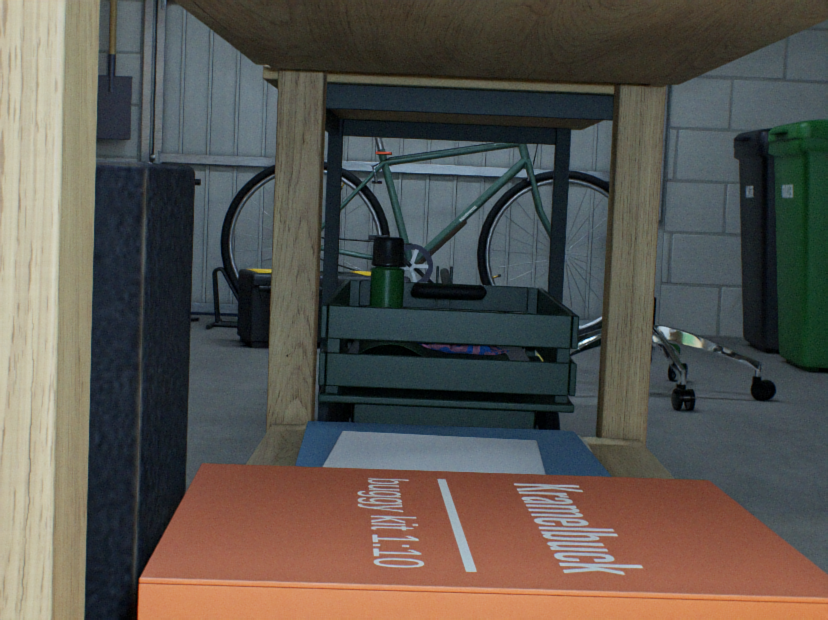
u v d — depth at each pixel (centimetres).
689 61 158.5
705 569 78.3
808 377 489.1
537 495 96.0
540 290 325.3
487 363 255.2
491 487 98.1
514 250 628.5
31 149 62.5
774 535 87.2
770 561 80.7
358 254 574.9
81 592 70.1
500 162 625.5
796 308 509.9
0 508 63.8
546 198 626.6
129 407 138.7
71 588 68.0
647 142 218.1
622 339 220.5
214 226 628.6
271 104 624.3
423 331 254.8
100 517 137.4
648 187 218.7
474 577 74.6
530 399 260.5
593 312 630.4
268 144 625.6
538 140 345.9
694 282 624.9
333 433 204.2
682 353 551.6
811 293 500.1
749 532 87.7
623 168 218.5
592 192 625.7
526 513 90.4
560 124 329.0
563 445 202.3
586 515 90.5
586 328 580.8
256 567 74.7
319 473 100.4
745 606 73.3
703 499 97.1
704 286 625.2
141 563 141.8
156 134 623.1
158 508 144.1
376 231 628.3
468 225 627.8
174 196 142.9
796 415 396.3
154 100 624.0
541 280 629.5
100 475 137.0
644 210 219.0
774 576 77.4
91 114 67.9
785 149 511.5
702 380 467.7
